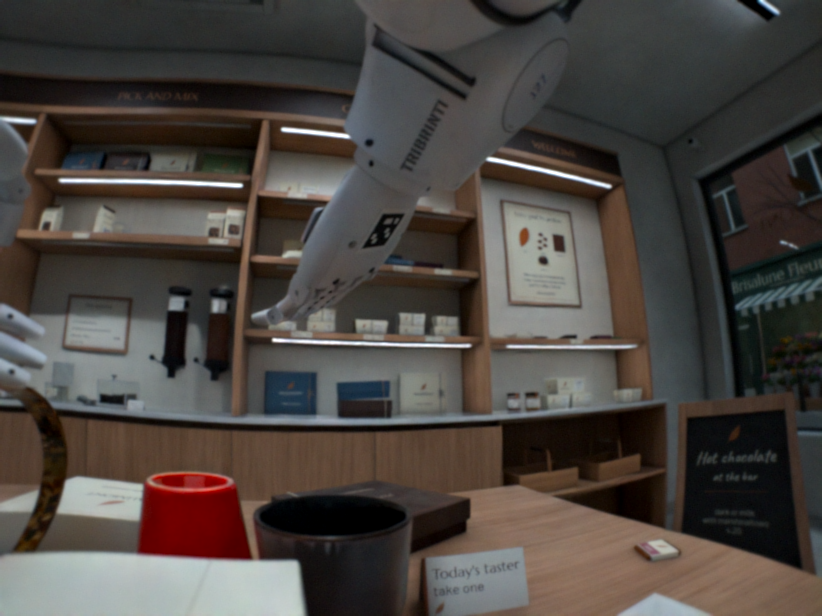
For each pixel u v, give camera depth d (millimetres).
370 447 1545
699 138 2775
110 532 271
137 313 1713
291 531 229
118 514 285
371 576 173
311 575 165
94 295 1657
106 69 1897
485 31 134
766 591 201
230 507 248
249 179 1774
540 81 191
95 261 1688
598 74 2407
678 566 257
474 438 1675
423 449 1603
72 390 1531
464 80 175
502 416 1720
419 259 2202
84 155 1675
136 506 317
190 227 1877
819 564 1332
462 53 174
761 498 1084
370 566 173
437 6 127
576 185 2505
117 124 1664
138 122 1674
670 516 2281
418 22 144
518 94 183
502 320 2269
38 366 180
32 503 275
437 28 138
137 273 1749
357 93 217
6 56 1725
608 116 2852
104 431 1248
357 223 236
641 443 2166
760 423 1182
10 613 82
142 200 1823
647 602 191
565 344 2061
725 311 2683
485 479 1648
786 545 981
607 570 277
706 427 1333
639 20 1890
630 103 2663
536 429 2193
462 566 252
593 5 1842
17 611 83
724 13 1731
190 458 1334
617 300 2471
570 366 2340
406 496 440
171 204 1868
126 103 1624
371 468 1527
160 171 1652
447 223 2131
